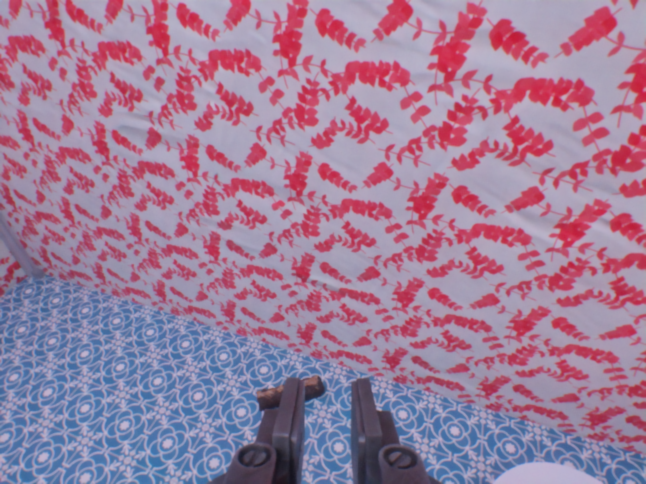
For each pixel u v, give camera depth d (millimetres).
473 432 595
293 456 111
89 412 620
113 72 461
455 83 342
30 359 697
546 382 539
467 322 519
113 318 775
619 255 388
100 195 620
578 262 409
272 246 556
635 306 418
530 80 321
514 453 570
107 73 465
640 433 539
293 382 141
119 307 798
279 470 105
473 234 432
